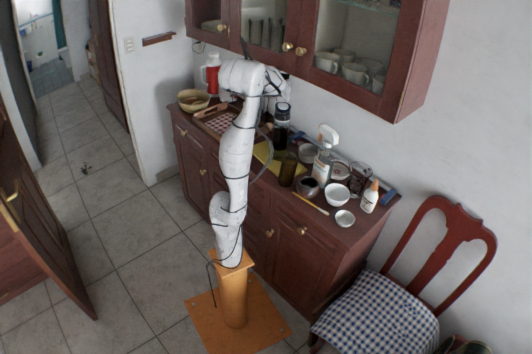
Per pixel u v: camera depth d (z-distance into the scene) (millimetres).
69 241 1881
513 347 880
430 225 1128
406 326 1074
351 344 1043
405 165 1119
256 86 681
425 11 574
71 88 3988
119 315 1524
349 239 1003
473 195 912
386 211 1108
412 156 1075
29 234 970
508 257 845
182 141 1740
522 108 635
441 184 1014
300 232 1135
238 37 1139
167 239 1994
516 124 675
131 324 1493
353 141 1283
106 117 3229
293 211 1168
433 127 948
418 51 662
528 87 588
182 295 1684
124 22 1489
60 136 2925
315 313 1233
